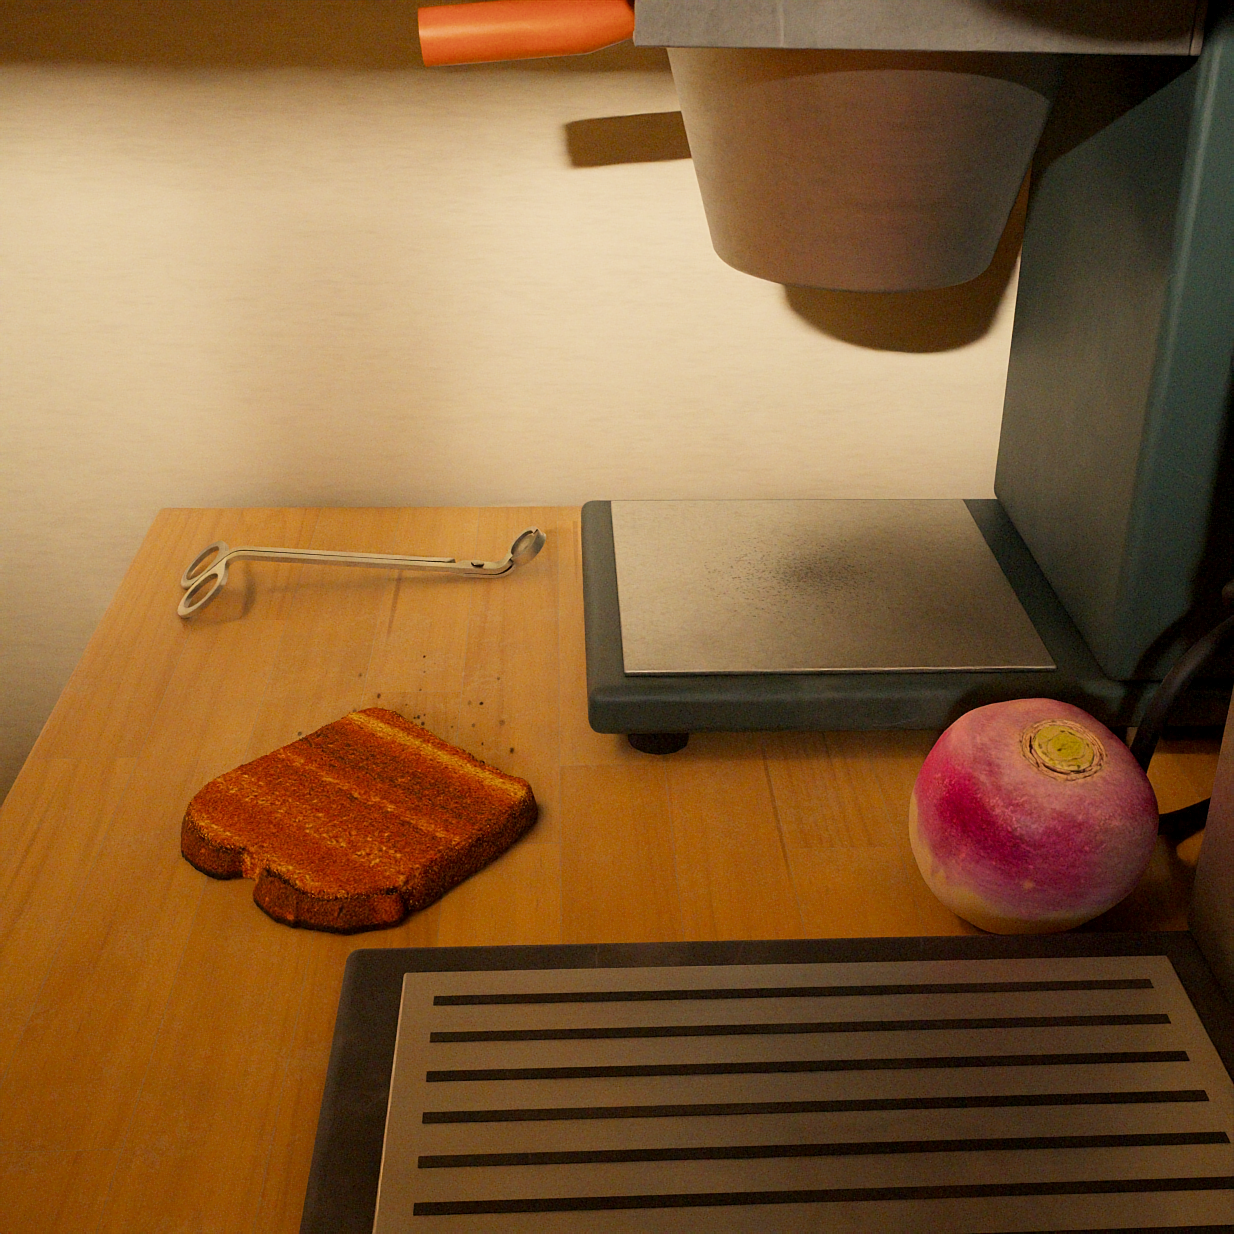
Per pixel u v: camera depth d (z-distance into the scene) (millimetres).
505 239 859
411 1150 439
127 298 860
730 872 612
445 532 878
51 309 860
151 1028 529
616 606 729
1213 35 564
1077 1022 490
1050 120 744
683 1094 460
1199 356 614
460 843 602
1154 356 618
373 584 820
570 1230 416
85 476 902
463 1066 468
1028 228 780
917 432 922
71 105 816
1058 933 536
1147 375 624
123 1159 479
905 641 699
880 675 678
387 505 920
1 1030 527
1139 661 671
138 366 876
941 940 531
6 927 573
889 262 631
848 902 597
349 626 780
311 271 860
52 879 598
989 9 551
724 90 611
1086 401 696
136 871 604
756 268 651
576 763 676
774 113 602
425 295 869
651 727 670
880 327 893
